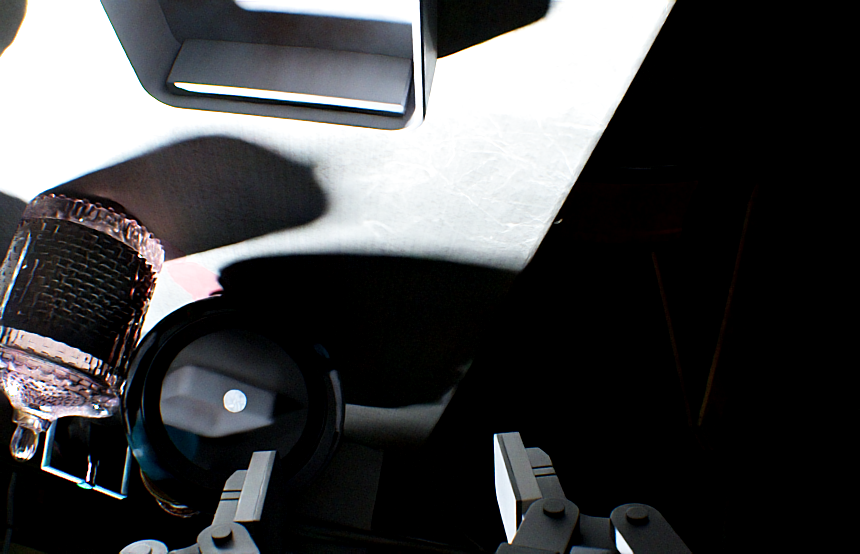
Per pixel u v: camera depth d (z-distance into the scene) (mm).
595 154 968
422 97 225
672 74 1027
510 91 261
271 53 249
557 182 308
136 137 326
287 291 463
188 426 437
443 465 2767
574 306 2409
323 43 247
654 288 2339
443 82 262
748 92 981
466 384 2904
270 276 446
